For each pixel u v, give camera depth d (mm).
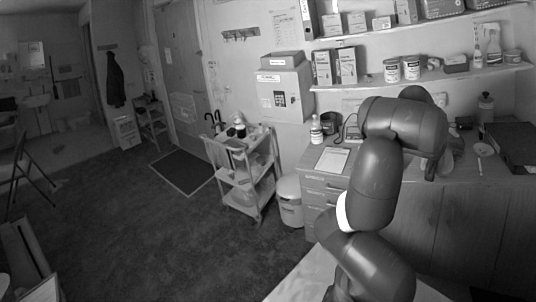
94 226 855
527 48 489
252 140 1275
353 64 993
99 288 457
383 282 143
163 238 876
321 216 316
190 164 1886
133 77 2726
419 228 453
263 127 1451
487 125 537
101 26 2465
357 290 164
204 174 1703
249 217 1107
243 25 1636
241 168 1306
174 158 2000
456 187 412
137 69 2819
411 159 629
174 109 2134
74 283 443
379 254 185
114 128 2167
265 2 1518
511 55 500
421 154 430
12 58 2021
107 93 2242
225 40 1684
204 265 696
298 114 1080
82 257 599
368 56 1092
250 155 1448
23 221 333
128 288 495
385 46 1035
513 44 585
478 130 547
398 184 228
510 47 594
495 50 559
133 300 442
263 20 1528
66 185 1212
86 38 2920
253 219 1083
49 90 2445
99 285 472
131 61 2765
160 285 544
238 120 1470
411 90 382
